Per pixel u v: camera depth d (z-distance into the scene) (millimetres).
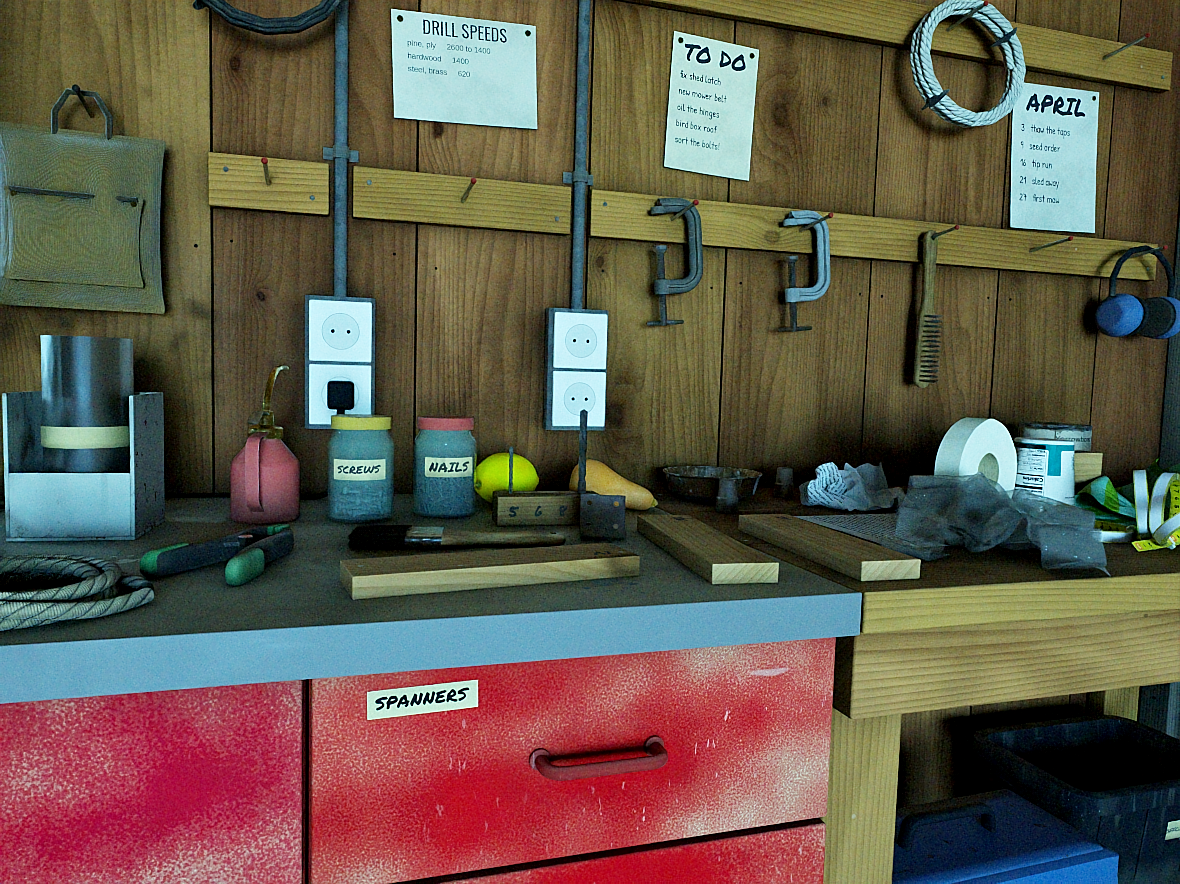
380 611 651
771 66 1392
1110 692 1677
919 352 1467
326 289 1211
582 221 1296
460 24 1235
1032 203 1570
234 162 1141
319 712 638
